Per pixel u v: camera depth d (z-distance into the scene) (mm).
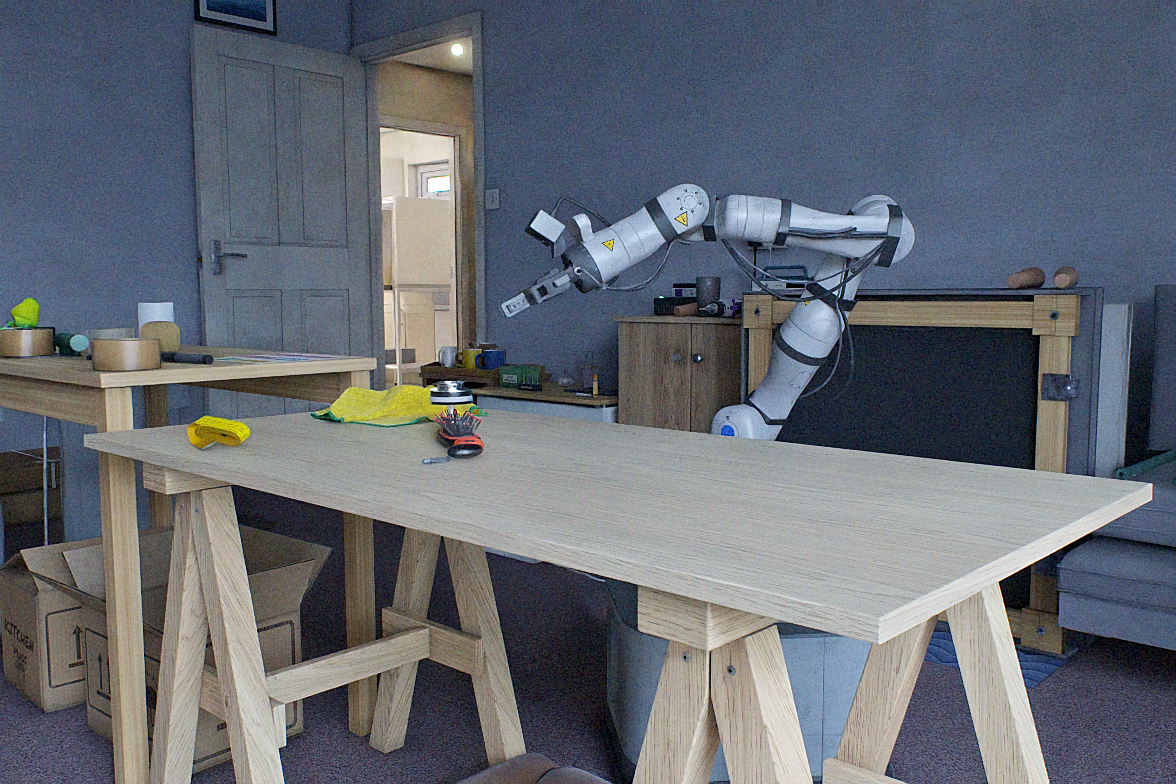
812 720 1641
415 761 1844
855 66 3308
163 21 4464
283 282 4827
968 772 1793
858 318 2604
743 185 3633
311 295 4954
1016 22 2957
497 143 4483
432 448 1330
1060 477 1105
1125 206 2798
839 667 1638
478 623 1664
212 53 4492
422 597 1802
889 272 3281
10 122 4049
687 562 765
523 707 2082
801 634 1623
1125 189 2795
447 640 1693
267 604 1856
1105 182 2828
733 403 3181
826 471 1148
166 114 4499
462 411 1654
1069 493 1018
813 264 3465
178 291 4589
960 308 2422
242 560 1404
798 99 3458
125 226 4401
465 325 7748
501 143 4466
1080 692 2148
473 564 1682
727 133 3663
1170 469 2293
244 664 1374
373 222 5250
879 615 638
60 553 2134
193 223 4620
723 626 764
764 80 3543
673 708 843
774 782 780
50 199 4174
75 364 1749
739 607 706
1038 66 2925
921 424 2533
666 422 3369
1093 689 2164
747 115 3600
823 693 1639
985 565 754
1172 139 2709
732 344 3168
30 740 1937
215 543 1383
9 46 4029
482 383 4410
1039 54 2921
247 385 2162
